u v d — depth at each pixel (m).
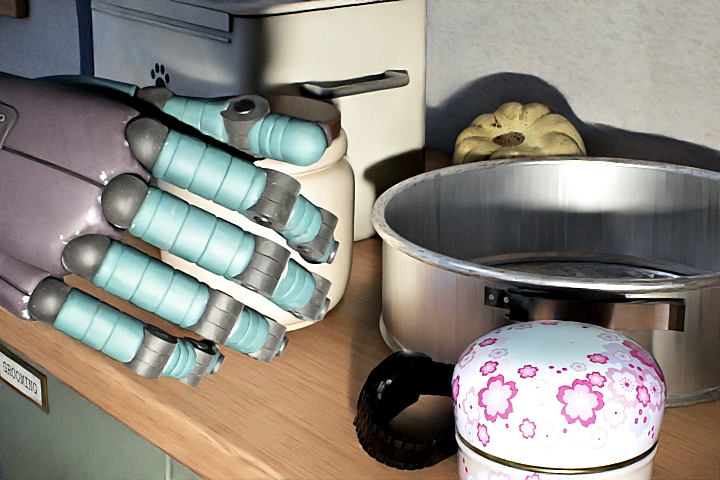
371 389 0.744
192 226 0.494
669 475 0.726
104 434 0.908
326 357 0.867
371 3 1.115
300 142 0.503
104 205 0.490
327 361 0.862
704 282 0.779
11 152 0.498
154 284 0.494
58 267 0.493
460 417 0.659
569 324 0.685
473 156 1.030
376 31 1.033
